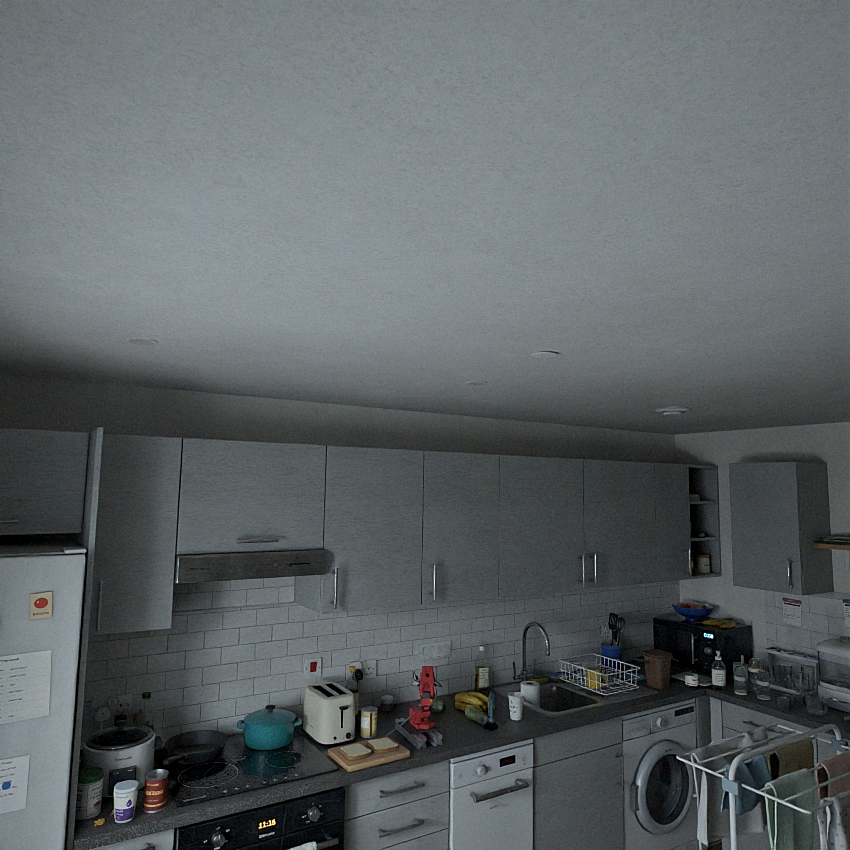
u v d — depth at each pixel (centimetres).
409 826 253.2
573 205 93.3
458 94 67.6
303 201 93.5
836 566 360.3
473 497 318.8
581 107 69.5
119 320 163.1
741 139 75.3
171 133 75.9
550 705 355.7
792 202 91.2
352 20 57.1
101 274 127.5
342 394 286.2
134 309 152.6
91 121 73.7
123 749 221.3
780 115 70.4
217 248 112.5
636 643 417.2
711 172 83.1
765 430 400.8
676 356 195.3
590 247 109.3
